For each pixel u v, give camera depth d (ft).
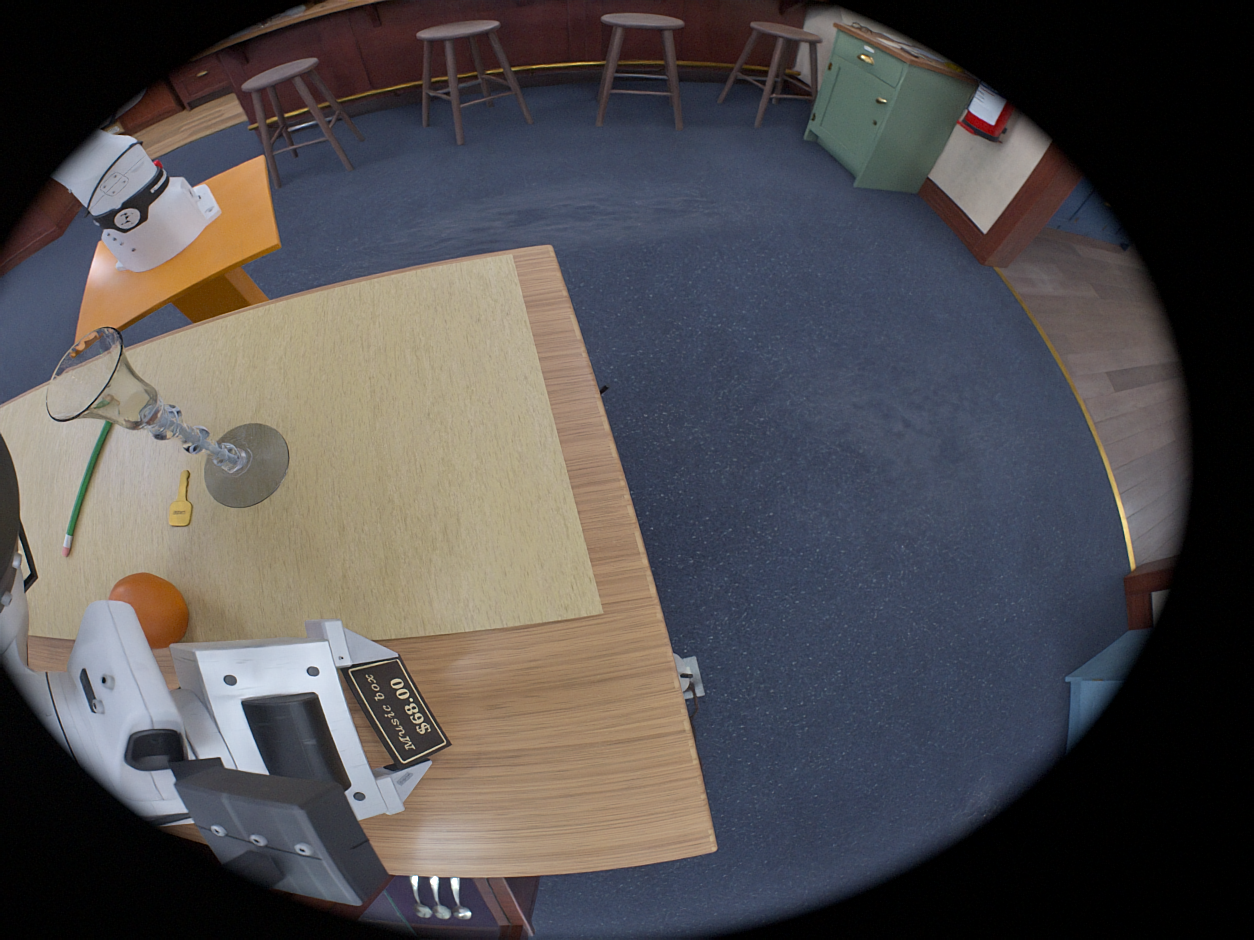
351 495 1.080
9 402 1.263
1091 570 3.573
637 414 4.348
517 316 1.234
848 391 4.389
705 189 5.447
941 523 3.901
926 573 3.747
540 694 0.931
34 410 1.221
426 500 1.072
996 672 3.321
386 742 0.759
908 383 4.413
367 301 1.273
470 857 0.770
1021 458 4.087
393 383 1.176
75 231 6.382
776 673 3.528
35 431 1.187
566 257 5.017
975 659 3.402
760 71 6.507
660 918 2.549
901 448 4.172
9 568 0.298
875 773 3.081
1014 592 3.599
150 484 1.101
